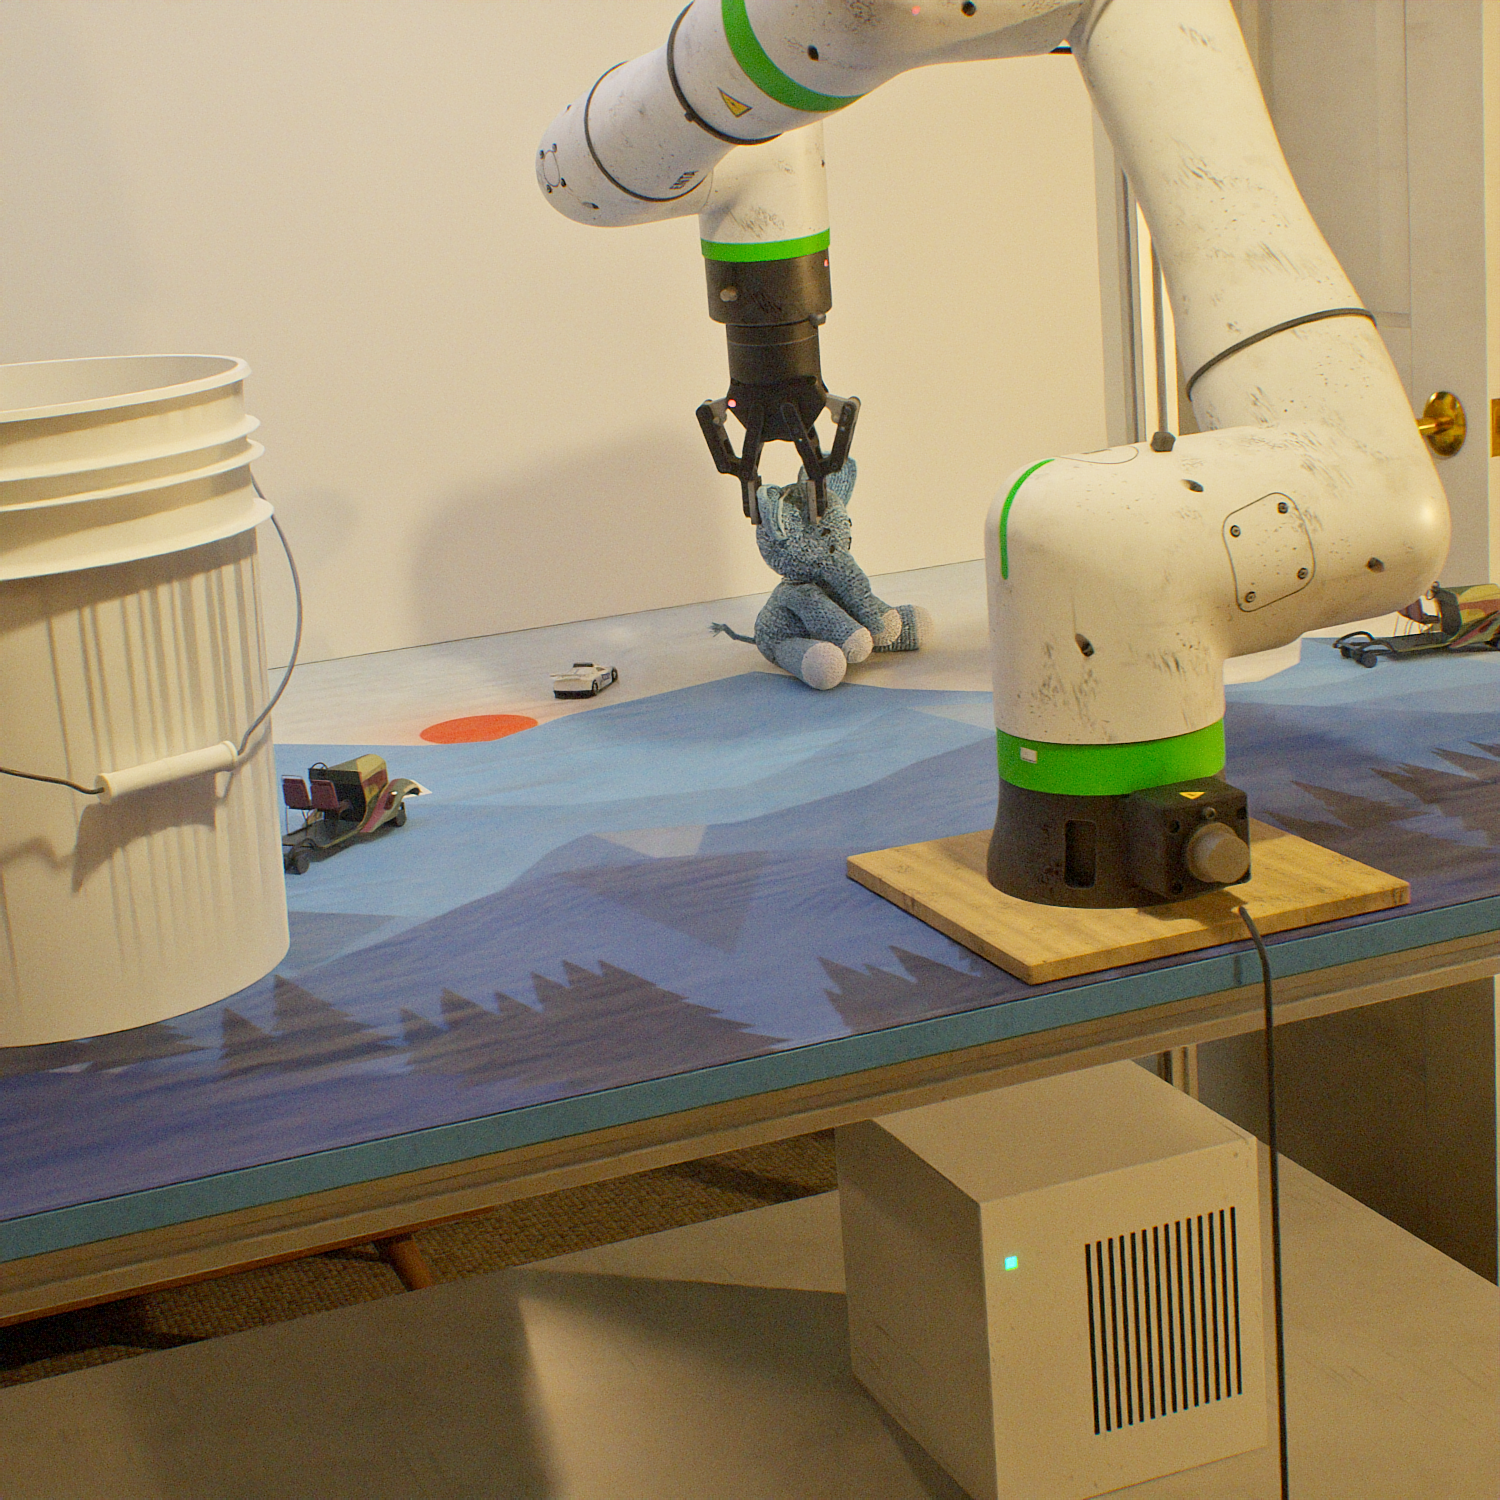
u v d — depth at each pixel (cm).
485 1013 150.5
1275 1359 232.7
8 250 231.5
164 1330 308.0
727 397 219.1
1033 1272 206.7
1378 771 184.0
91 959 150.8
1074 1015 147.4
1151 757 154.1
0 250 231.2
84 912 150.0
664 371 255.5
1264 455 157.6
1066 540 151.6
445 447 249.1
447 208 244.8
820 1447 224.2
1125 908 155.0
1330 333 162.8
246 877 157.4
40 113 230.2
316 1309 310.2
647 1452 225.7
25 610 144.9
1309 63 275.5
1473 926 156.3
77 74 230.7
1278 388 162.3
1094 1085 225.0
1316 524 156.7
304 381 243.1
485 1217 331.6
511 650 246.8
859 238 260.2
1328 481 158.7
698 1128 142.2
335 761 210.7
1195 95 167.7
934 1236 212.8
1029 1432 209.5
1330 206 276.3
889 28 163.7
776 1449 224.5
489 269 247.3
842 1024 144.2
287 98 237.6
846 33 164.5
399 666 243.8
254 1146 134.0
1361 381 162.2
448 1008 151.8
